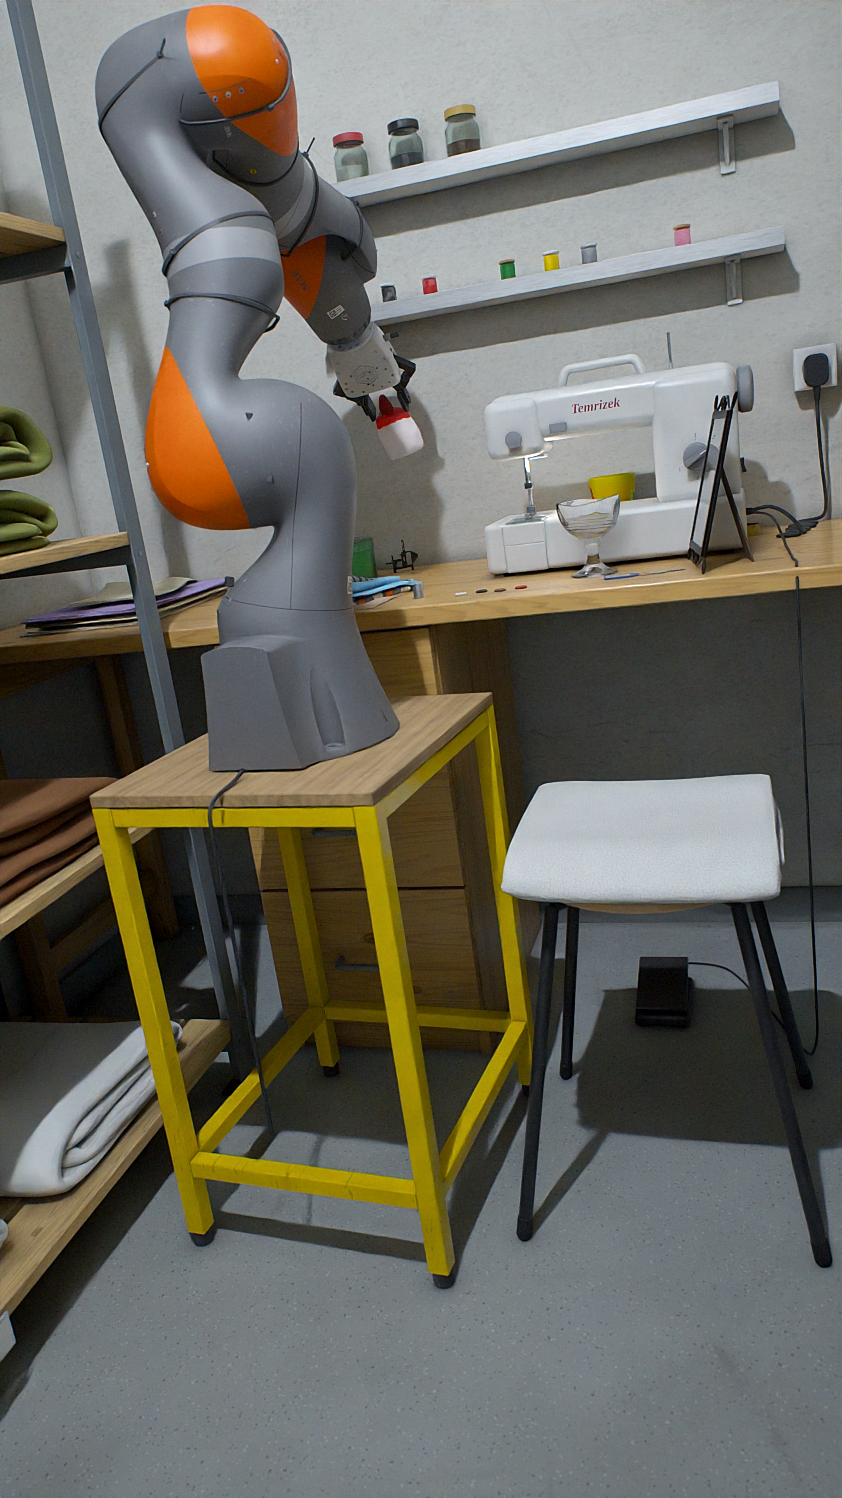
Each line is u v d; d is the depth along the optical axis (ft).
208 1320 4.347
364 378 5.908
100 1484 3.708
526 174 6.114
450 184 6.150
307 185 4.708
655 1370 3.830
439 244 6.347
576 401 5.484
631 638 6.707
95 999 7.238
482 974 5.814
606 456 6.435
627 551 5.501
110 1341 4.316
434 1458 3.621
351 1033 6.175
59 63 6.646
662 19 5.726
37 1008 6.679
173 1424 3.897
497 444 5.633
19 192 6.950
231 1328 4.289
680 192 5.932
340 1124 5.491
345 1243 4.658
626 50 5.811
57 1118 4.711
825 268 5.849
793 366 5.943
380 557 6.997
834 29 5.538
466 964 5.727
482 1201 4.791
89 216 6.870
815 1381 3.703
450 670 5.543
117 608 6.134
